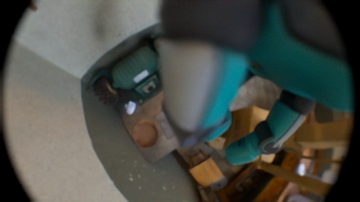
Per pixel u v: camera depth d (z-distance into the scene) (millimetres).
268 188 309
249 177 686
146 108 451
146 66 284
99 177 116
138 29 287
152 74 361
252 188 646
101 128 253
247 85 1338
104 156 183
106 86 250
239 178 744
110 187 118
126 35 275
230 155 61
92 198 60
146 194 189
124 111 450
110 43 252
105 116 321
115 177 158
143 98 450
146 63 275
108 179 134
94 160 140
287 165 316
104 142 224
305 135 87
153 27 324
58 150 62
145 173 290
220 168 977
